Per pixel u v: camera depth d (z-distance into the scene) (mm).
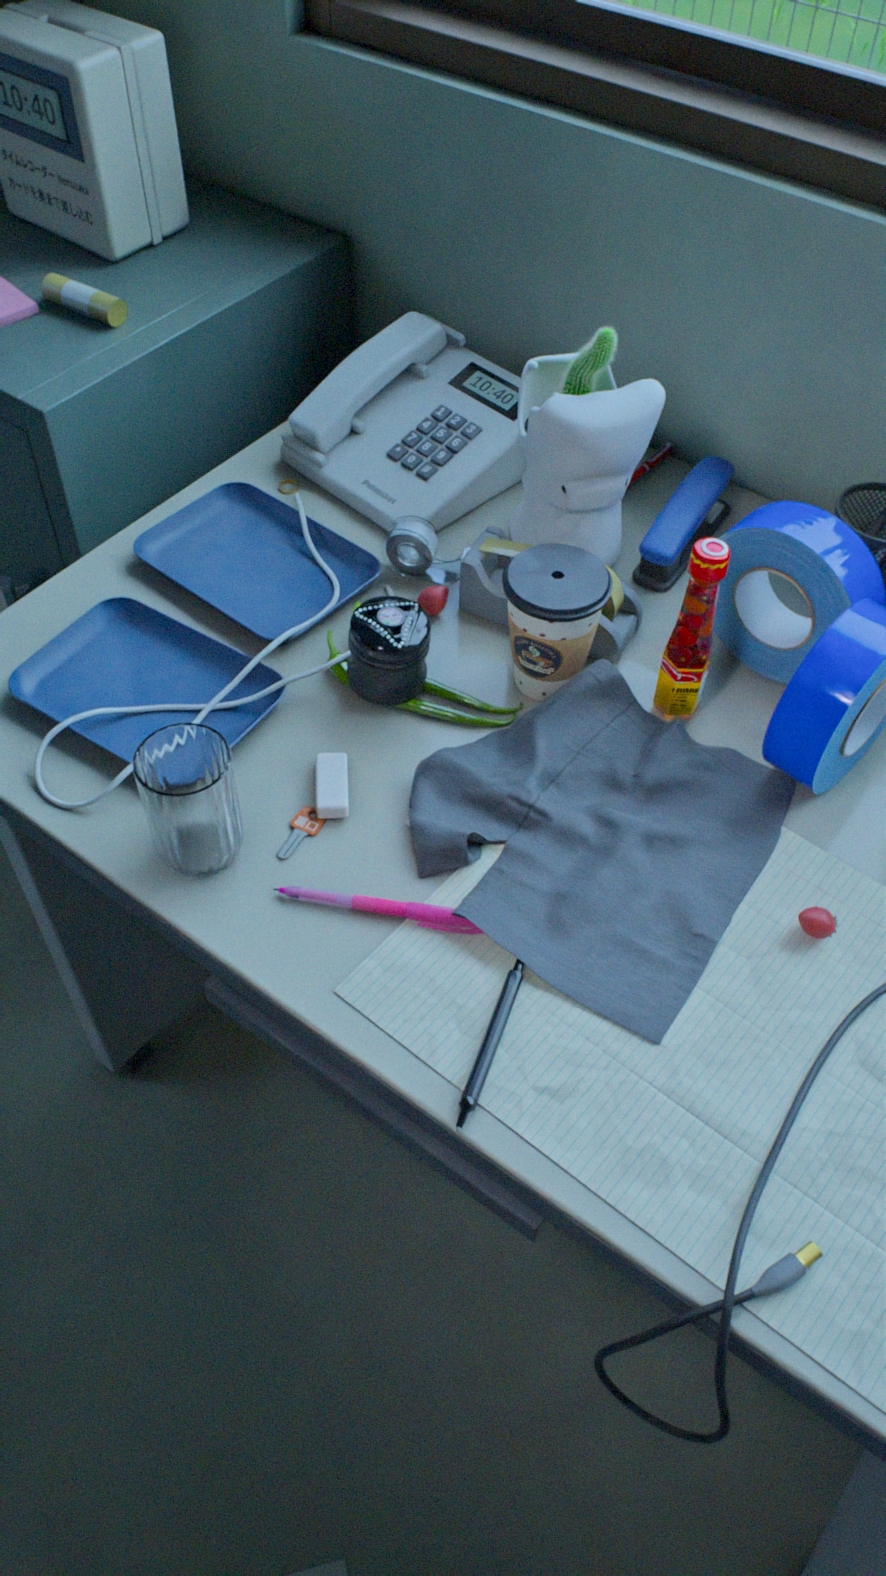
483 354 1287
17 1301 1367
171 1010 1558
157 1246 1411
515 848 879
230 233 1289
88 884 1276
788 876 880
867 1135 753
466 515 1143
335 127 1219
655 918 852
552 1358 1339
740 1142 749
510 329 1244
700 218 1038
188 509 1119
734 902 862
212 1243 1415
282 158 1289
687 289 1089
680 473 1192
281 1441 1280
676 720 956
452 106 1120
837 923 838
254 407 1299
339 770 921
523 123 1086
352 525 1131
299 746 954
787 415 1106
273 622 1042
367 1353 1339
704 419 1165
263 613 1049
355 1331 1354
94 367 1117
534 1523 1234
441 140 1151
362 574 1081
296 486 1161
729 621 1004
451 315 1281
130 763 918
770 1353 671
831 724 837
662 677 956
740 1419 1300
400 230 1251
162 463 1226
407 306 1311
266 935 842
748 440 1149
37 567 1264
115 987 1419
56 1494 1242
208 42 1250
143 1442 1276
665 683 956
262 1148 1491
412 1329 1357
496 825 900
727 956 836
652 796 918
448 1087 772
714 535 1131
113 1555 1207
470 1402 1308
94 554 1099
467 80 1116
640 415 951
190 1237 1419
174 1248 1410
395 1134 840
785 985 822
